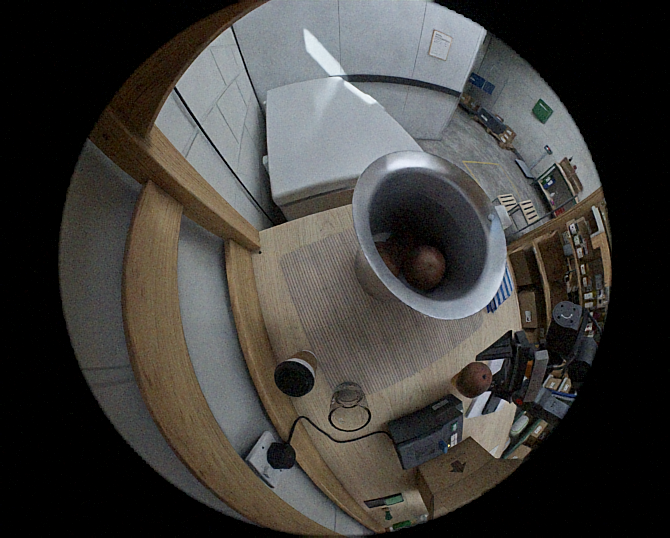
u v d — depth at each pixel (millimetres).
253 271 353
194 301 189
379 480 179
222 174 345
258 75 608
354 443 242
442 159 157
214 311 230
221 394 156
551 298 565
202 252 237
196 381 101
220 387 163
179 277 169
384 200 224
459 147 1637
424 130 1494
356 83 877
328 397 284
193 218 188
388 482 170
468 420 223
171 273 122
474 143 1699
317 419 267
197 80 145
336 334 317
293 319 330
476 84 1223
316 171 468
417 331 310
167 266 118
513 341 157
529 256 877
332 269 350
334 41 450
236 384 200
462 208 180
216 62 185
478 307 115
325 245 363
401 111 1218
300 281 346
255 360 235
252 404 207
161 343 81
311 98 628
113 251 62
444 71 623
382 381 287
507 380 129
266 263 361
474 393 141
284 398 259
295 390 201
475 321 303
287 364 214
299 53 518
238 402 178
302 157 488
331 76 772
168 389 63
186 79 106
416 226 299
